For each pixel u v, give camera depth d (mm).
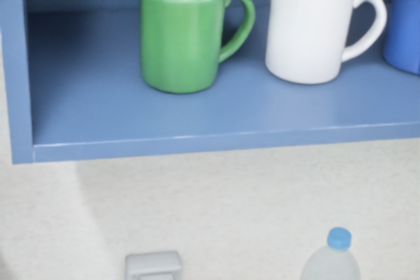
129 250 1117
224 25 851
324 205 1150
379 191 1158
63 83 717
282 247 1180
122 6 866
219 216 1118
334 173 1119
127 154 651
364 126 689
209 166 1063
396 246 1233
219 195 1096
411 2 743
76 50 776
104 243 1099
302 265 1211
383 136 700
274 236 1163
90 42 793
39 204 1037
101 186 1043
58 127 653
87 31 815
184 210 1097
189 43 681
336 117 697
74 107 682
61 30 813
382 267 1254
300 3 698
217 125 672
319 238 1186
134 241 1109
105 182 1040
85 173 1025
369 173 1134
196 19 670
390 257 1245
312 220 1162
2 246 1063
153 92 714
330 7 698
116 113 678
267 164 1083
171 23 670
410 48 764
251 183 1096
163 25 674
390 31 780
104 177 1035
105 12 859
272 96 722
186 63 692
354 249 1216
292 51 727
